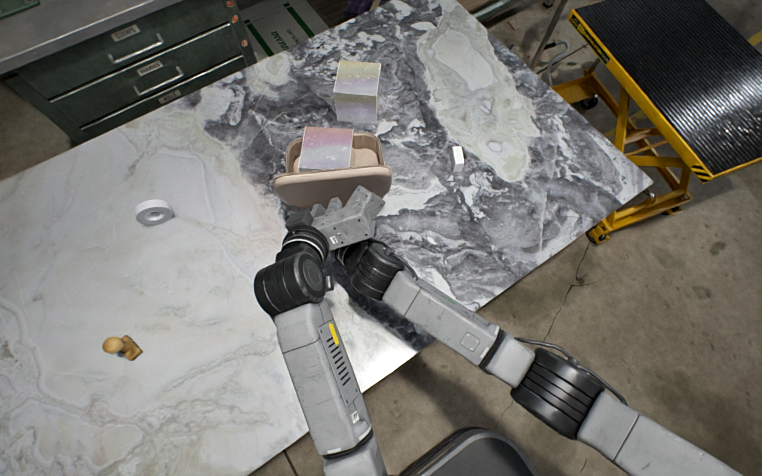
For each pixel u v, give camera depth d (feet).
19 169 5.828
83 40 3.132
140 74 3.721
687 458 1.326
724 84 3.805
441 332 1.851
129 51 3.500
